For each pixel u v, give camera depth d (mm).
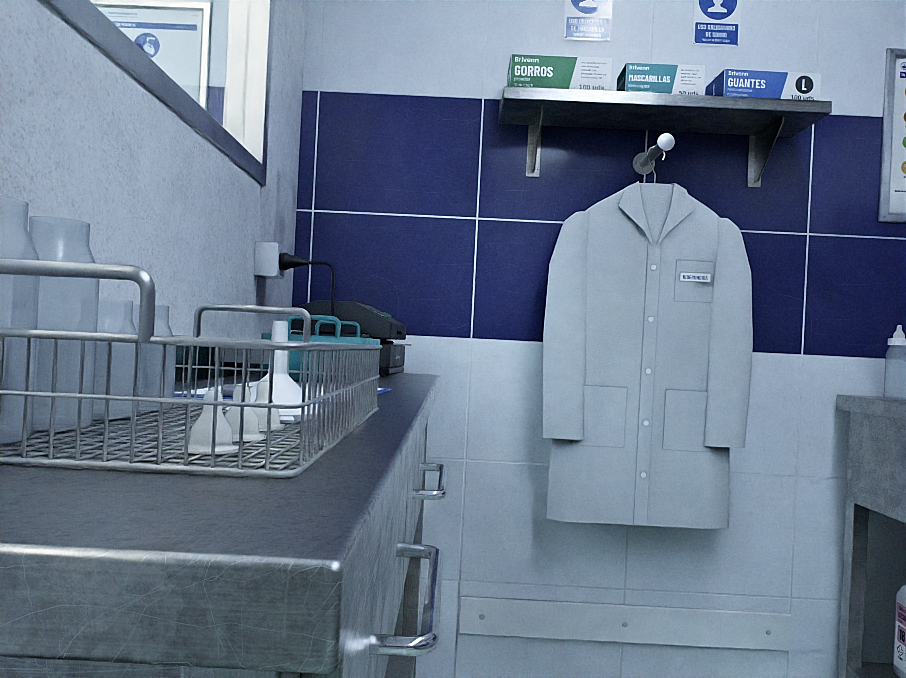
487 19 1913
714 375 1755
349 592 264
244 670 267
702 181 1906
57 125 773
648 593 1905
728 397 1750
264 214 1606
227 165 1337
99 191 870
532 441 1909
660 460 1766
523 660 1908
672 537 1905
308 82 1917
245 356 364
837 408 1866
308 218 1916
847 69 1903
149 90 993
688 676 1904
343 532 281
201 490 344
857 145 1902
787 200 1904
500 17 1912
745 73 1725
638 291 1751
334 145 1916
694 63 1907
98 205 869
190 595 242
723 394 1750
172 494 332
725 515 1782
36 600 243
